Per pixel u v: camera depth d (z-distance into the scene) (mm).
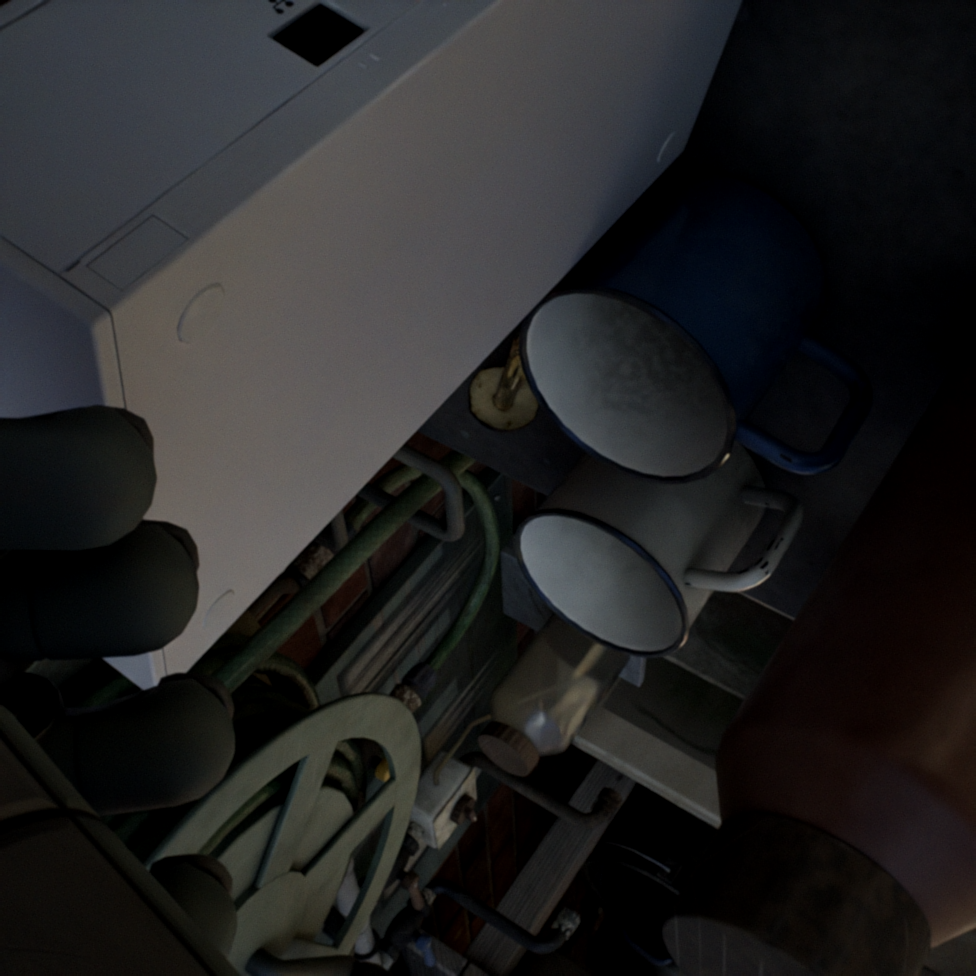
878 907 269
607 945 3586
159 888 69
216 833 713
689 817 1923
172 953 63
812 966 258
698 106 429
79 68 213
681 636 521
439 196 273
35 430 132
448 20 235
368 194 241
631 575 586
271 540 313
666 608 566
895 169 407
